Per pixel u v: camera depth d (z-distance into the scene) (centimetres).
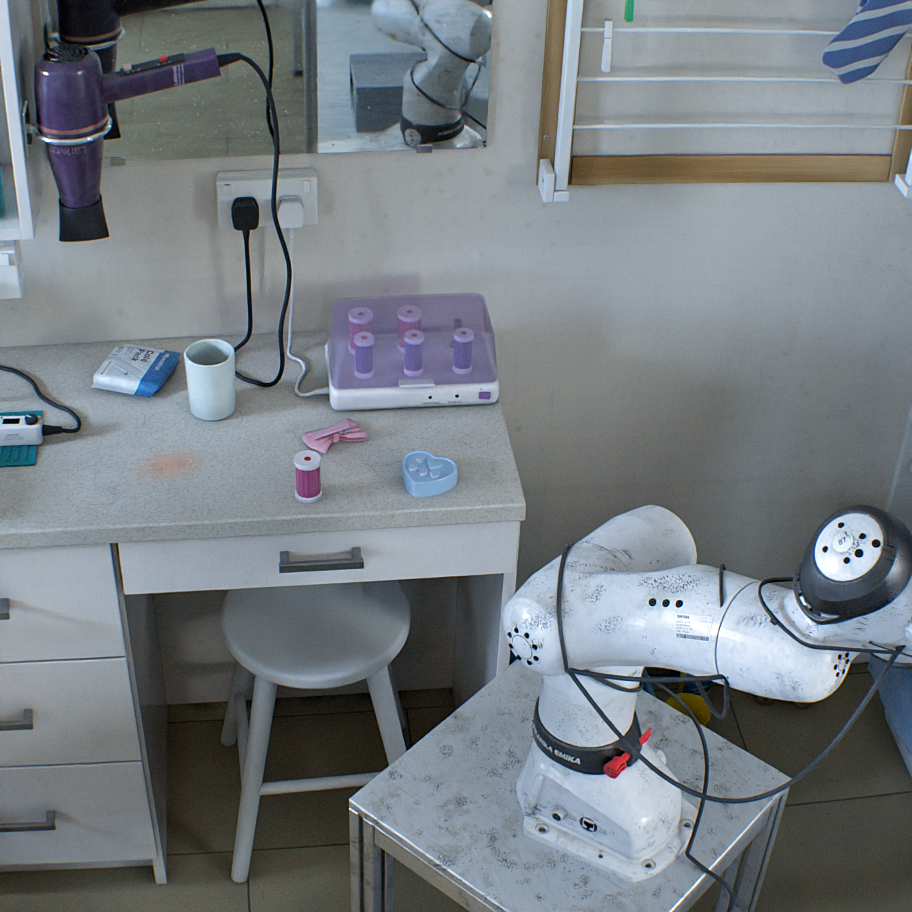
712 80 214.1
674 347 249.0
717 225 235.7
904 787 273.8
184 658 278.4
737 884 202.8
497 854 180.9
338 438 216.5
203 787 270.0
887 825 266.8
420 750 193.3
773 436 263.0
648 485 266.3
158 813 247.2
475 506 207.0
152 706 250.4
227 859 258.0
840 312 248.6
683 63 218.1
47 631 212.7
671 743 195.2
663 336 247.4
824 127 221.0
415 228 230.0
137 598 234.9
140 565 207.3
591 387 252.0
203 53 191.8
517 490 209.8
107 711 223.7
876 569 138.2
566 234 233.7
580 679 171.7
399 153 222.0
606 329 245.3
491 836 183.0
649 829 177.9
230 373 216.4
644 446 260.9
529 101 219.2
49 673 217.7
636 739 177.8
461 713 198.4
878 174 231.8
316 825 264.4
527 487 263.3
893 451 268.4
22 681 218.0
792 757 279.3
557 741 176.6
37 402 222.2
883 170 231.5
